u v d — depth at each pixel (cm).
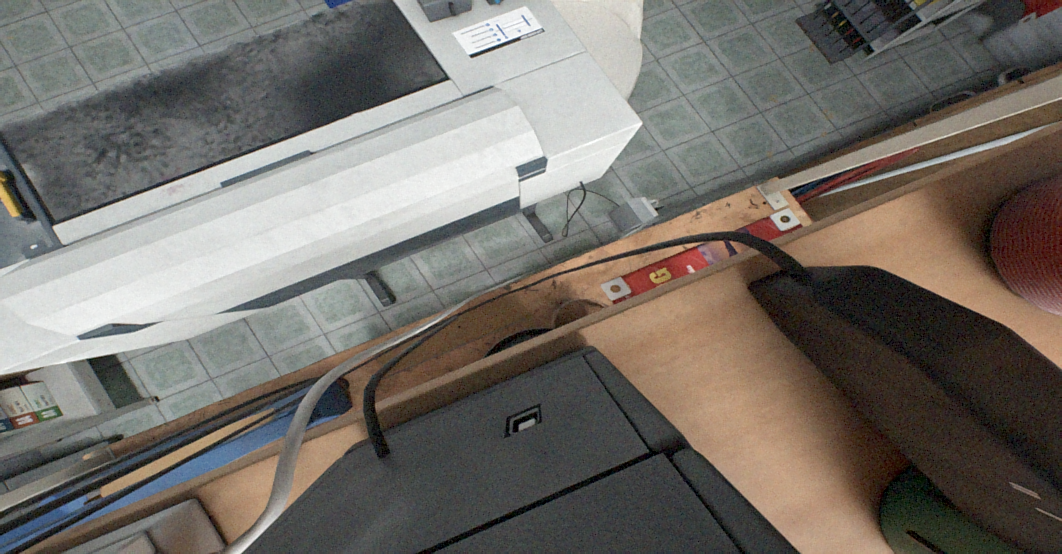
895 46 146.6
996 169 13.4
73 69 140.1
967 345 7.8
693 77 144.0
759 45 145.7
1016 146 13.7
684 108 142.7
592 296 50.6
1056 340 12.8
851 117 143.5
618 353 12.6
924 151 86.8
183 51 141.5
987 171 13.4
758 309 12.8
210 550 11.1
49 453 127.2
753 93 143.8
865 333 8.9
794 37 146.3
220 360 131.0
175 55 141.3
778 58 145.3
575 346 12.5
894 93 144.8
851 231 13.1
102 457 46.6
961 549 9.8
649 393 12.4
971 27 147.4
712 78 144.1
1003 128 72.6
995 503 8.6
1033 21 133.2
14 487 97.8
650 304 12.7
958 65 146.3
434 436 9.2
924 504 11.0
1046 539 7.9
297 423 12.3
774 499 12.2
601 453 5.5
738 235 12.5
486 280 135.2
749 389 12.5
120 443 47.8
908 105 144.4
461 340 49.7
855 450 12.4
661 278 50.9
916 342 8.1
